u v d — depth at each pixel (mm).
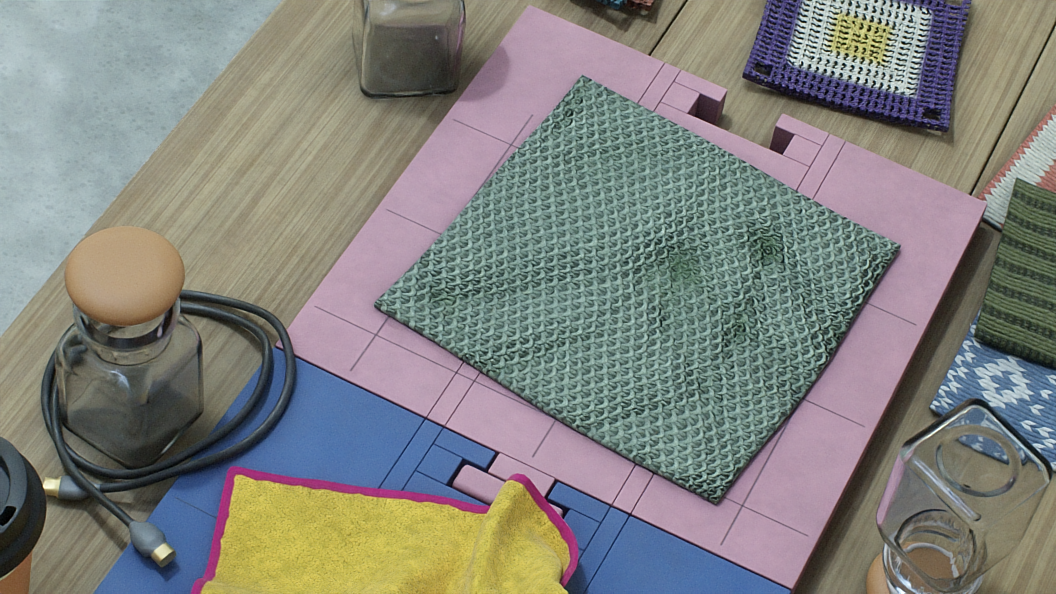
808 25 1365
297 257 1227
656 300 1203
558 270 1208
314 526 1099
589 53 1313
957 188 1305
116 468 1134
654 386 1169
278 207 1247
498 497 1083
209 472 1115
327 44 1324
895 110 1327
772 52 1346
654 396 1165
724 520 1128
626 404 1160
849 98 1331
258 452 1125
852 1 1382
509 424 1150
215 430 1130
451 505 1115
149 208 1237
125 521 1084
